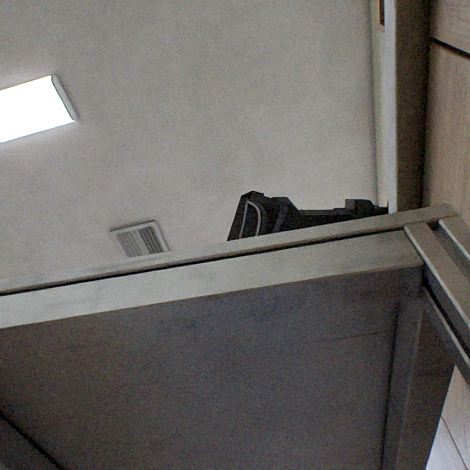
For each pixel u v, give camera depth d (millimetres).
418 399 342
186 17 1938
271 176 2505
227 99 2193
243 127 2297
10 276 2950
